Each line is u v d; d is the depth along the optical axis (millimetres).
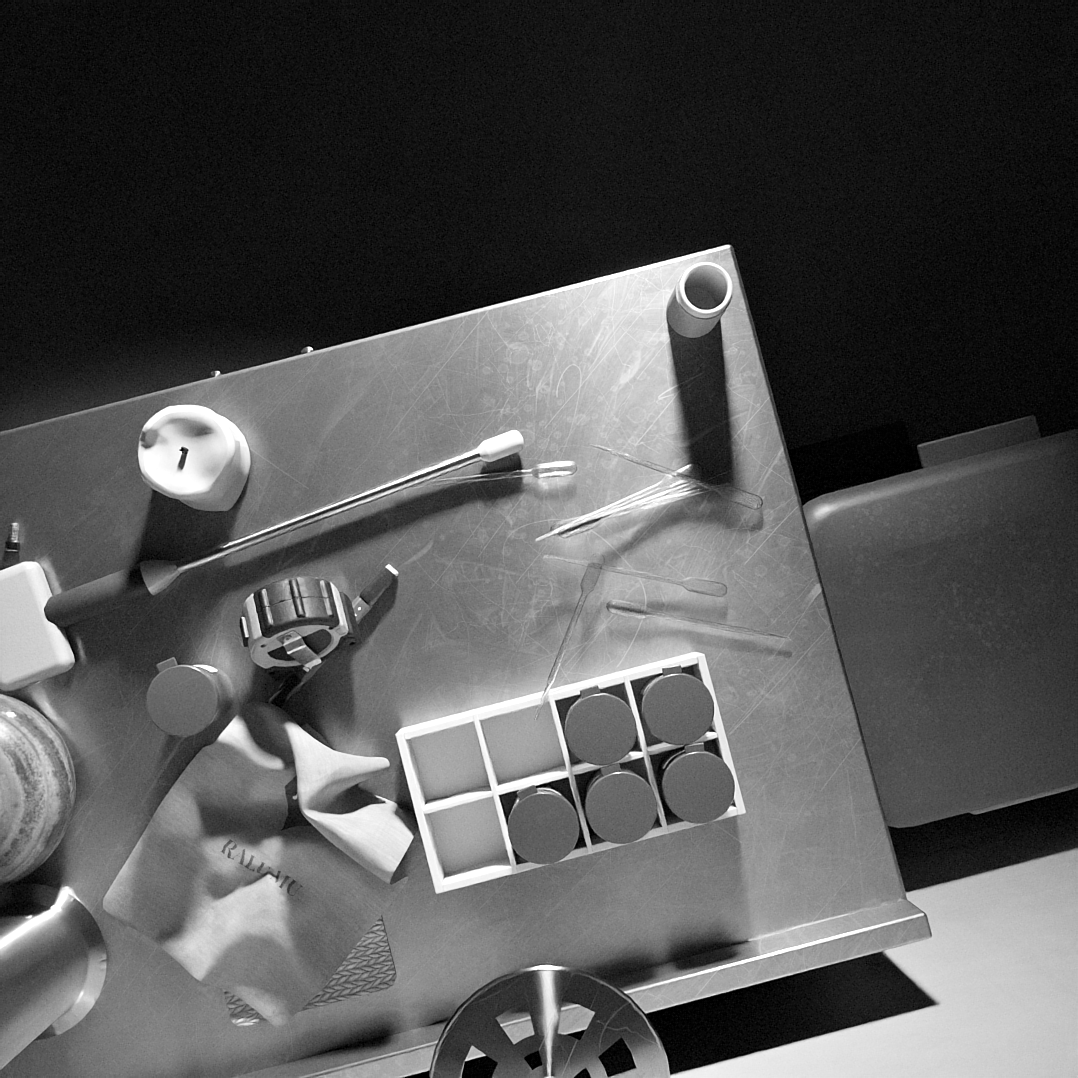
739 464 1104
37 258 2017
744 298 1109
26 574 1074
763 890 1091
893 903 1087
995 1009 1021
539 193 2021
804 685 1098
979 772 1337
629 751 1014
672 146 2024
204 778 1085
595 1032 816
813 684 1098
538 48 2030
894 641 1339
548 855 1010
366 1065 1037
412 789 1044
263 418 1105
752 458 1104
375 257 2018
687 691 1015
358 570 1100
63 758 1042
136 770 1094
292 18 2031
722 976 1039
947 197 2022
